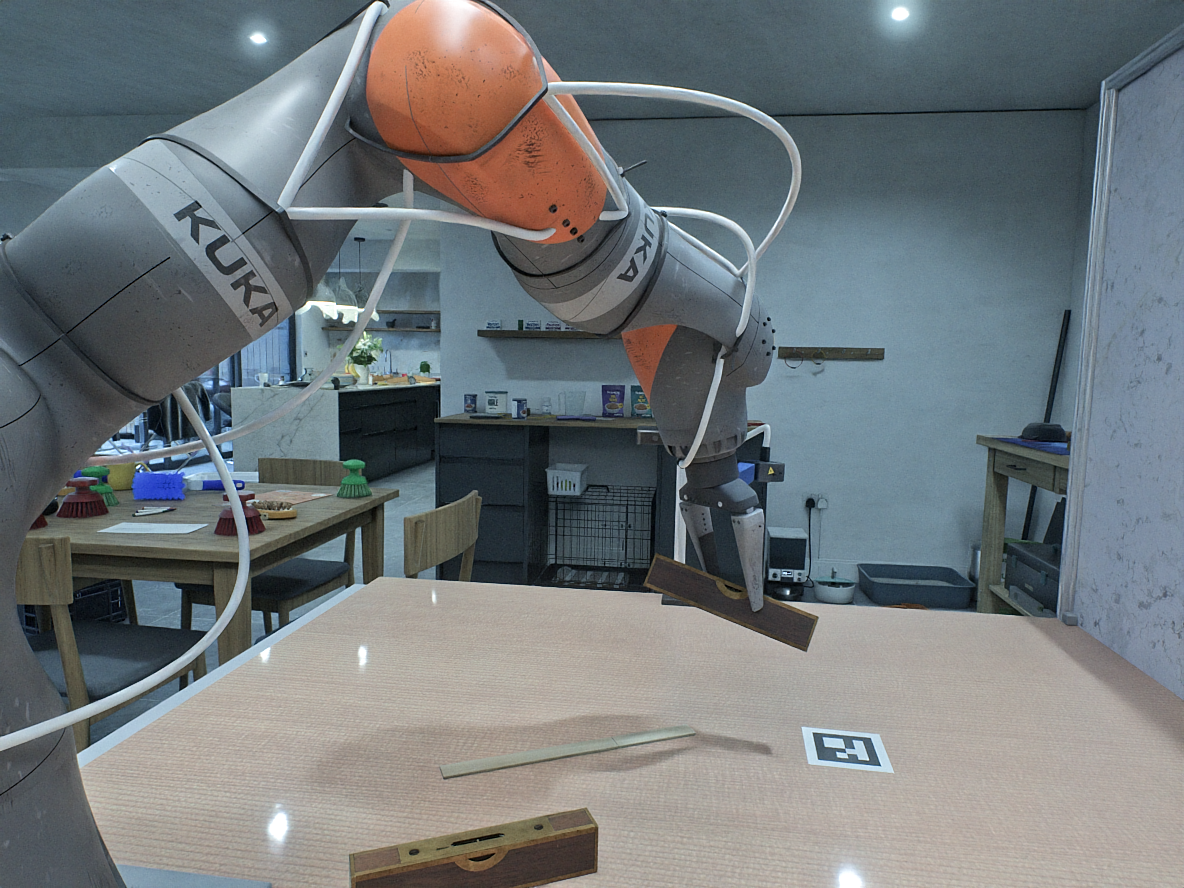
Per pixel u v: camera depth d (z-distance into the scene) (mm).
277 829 719
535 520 4163
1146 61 1155
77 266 457
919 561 4262
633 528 4458
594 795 786
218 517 2082
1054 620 1372
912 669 1134
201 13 3024
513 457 3947
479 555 4025
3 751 449
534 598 1442
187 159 465
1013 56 3283
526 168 527
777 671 1117
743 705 1003
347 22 551
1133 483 1186
